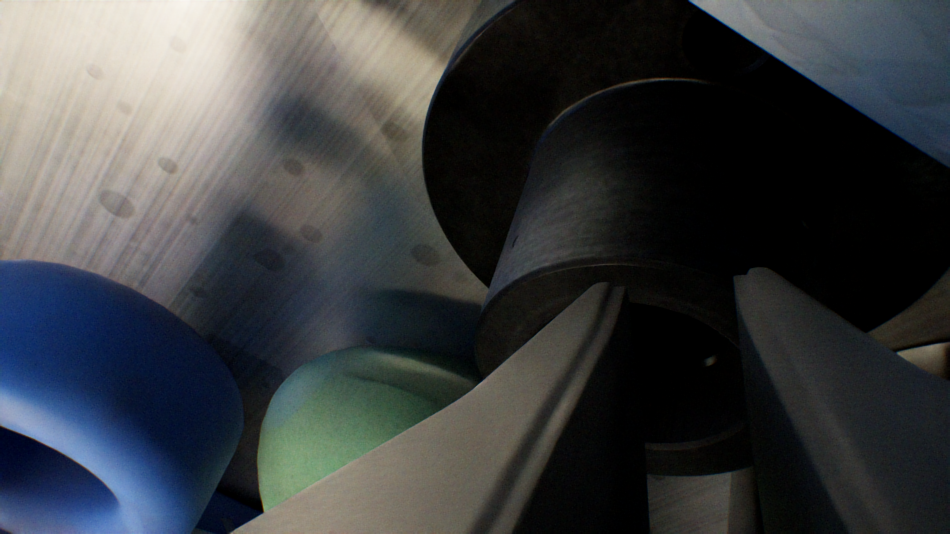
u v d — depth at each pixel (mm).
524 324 108
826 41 62
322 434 156
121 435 112
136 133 169
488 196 138
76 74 162
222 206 177
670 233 98
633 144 110
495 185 136
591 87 120
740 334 71
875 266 129
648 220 100
